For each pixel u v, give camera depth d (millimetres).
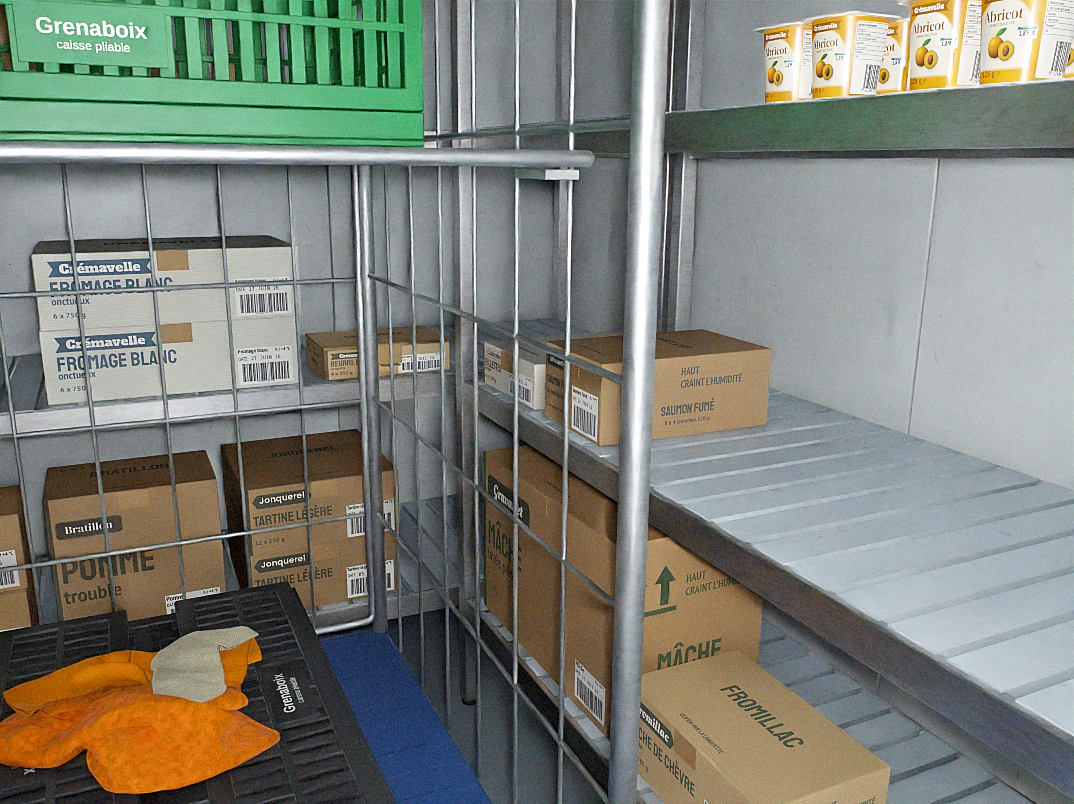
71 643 1201
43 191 1659
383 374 1528
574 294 2104
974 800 1103
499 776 1472
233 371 1319
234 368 1321
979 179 1106
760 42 1440
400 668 1405
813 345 1400
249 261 1388
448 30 1910
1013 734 605
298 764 946
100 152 534
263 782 914
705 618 1234
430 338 1568
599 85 1908
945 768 1162
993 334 1110
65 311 1293
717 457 1124
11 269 1666
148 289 1244
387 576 1616
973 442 1152
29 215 1659
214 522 1458
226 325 1399
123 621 1227
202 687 1021
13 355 1656
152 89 813
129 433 1820
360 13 1272
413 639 1894
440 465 2134
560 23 1952
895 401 1262
